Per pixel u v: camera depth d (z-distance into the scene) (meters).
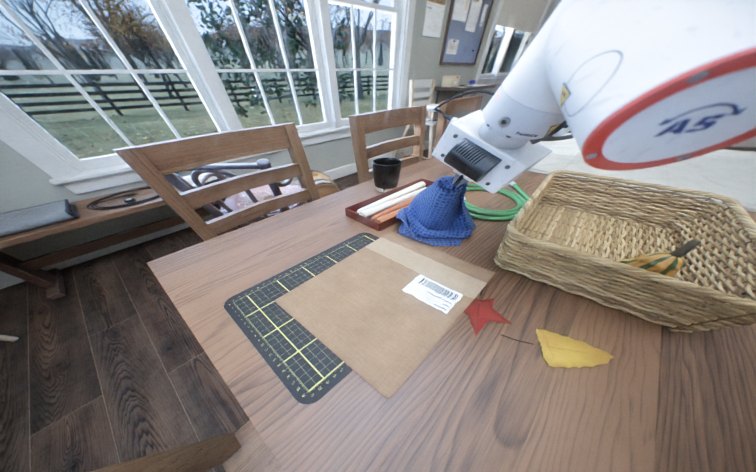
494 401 0.235
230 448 0.383
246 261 0.414
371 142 2.508
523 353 0.274
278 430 0.218
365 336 0.288
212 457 0.341
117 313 1.100
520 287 0.357
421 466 0.197
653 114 0.110
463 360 0.268
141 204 1.181
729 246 0.330
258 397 0.240
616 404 0.231
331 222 0.518
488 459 0.200
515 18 2.927
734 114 0.106
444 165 0.819
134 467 0.255
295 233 0.484
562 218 0.511
